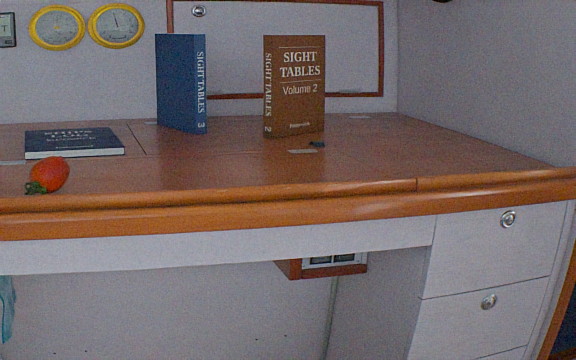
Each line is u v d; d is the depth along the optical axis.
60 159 1.011
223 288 1.436
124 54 1.724
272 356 1.506
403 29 1.735
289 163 1.194
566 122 1.058
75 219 0.915
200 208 0.933
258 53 1.752
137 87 1.753
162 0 1.691
